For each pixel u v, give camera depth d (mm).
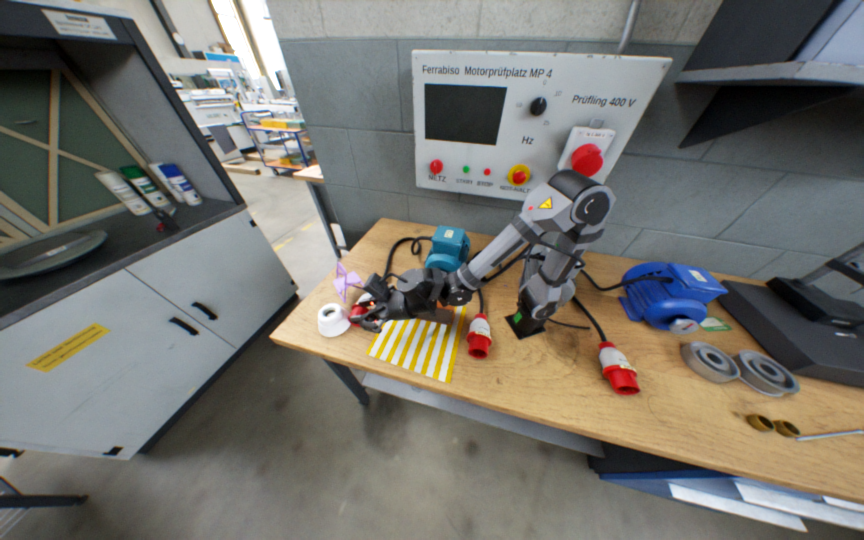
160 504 812
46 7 510
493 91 513
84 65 789
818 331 518
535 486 912
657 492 792
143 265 795
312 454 966
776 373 469
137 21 6561
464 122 573
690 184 650
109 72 784
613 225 797
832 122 488
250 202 2961
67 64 785
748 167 588
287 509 829
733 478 483
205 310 998
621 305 660
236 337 1206
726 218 685
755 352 508
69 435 675
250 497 848
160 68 735
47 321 606
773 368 477
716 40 424
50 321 612
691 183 648
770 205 630
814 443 392
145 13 6679
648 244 811
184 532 762
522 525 823
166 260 858
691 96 527
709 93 515
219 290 1077
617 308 650
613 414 430
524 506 864
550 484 918
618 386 435
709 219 700
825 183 562
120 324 760
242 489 864
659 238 785
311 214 2747
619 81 448
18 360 566
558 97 491
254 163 4377
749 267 768
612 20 481
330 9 589
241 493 855
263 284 1316
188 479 874
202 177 1051
